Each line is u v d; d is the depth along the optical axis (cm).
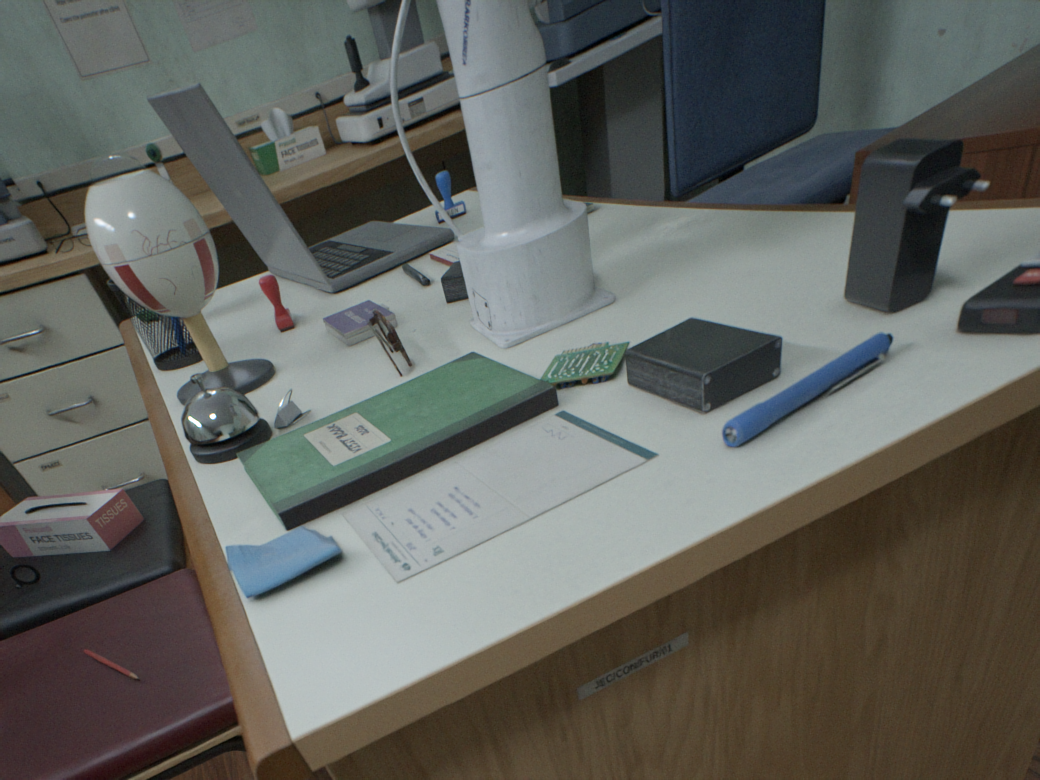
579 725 50.7
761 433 49.5
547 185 72.3
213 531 61.7
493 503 52.6
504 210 72.9
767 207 84.5
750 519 42.9
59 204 242.6
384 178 268.5
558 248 73.2
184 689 92.7
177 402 92.3
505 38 65.6
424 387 70.0
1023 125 137.0
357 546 53.3
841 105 238.3
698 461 49.2
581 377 63.4
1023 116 140.2
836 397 50.1
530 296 75.2
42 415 222.8
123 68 236.9
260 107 248.9
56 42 230.3
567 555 45.0
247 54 245.0
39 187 239.7
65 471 232.0
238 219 128.2
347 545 53.8
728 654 52.9
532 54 67.1
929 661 64.0
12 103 232.7
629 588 42.0
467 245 78.2
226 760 161.0
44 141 238.2
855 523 50.5
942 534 54.8
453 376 70.1
